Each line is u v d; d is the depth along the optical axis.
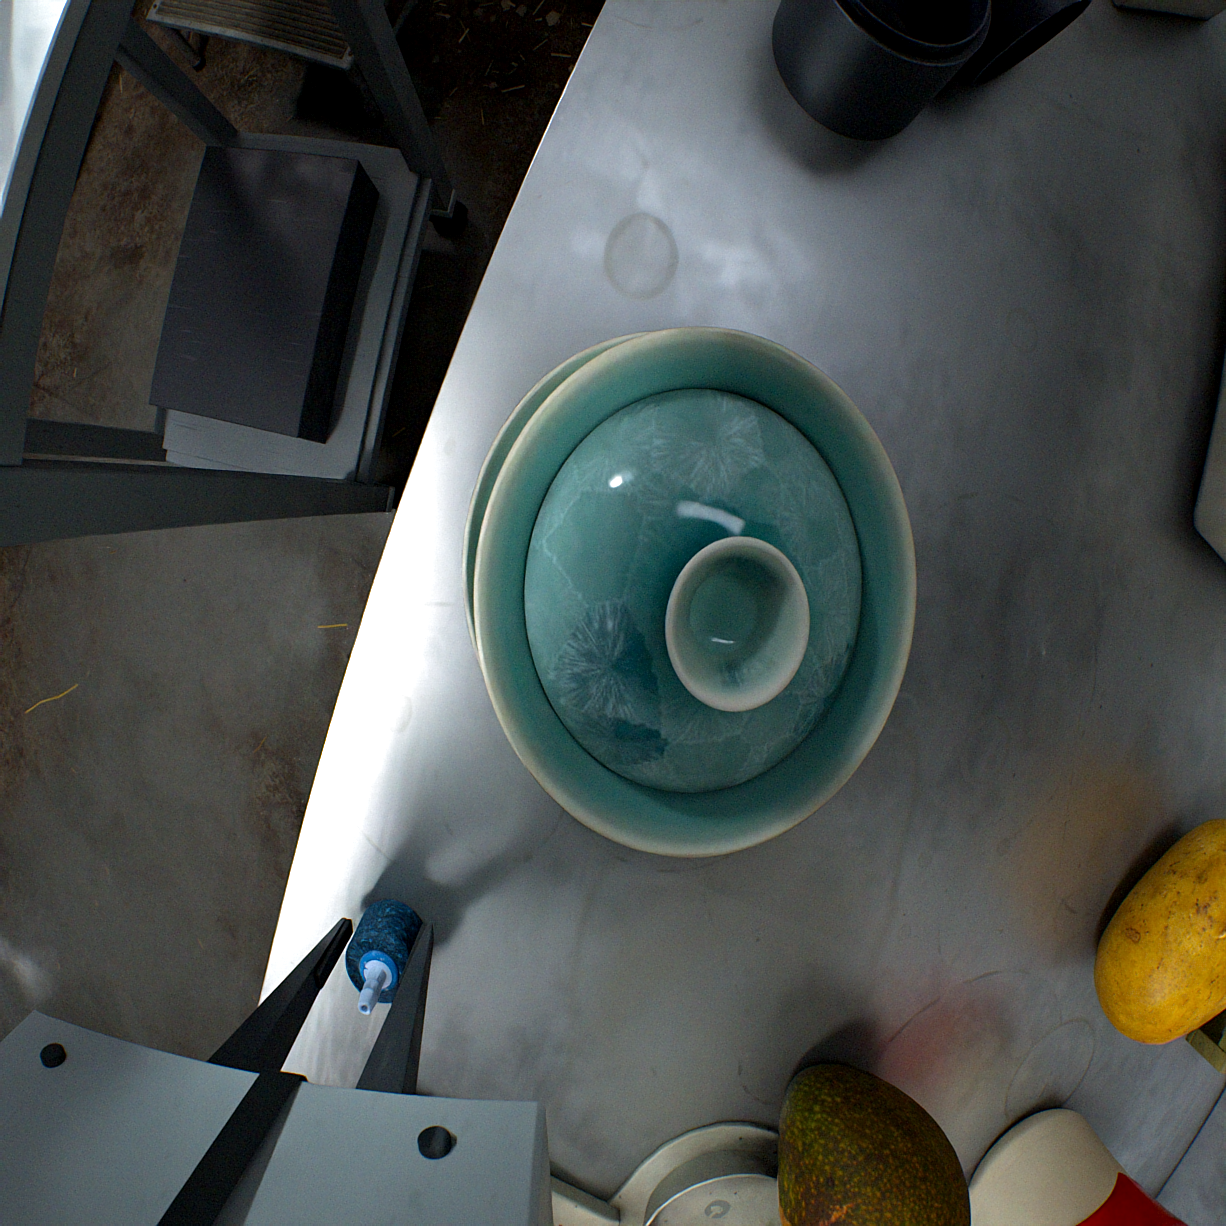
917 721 0.218
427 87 1.004
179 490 0.417
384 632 0.208
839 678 0.135
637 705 0.126
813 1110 0.203
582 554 0.125
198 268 0.728
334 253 0.735
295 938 0.219
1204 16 0.179
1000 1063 0.239
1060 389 0.206
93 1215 0.066
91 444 0.683
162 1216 0.067
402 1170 0.090
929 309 0.201
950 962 0.230
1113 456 0.209
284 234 0.729
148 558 1.080
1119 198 0.197
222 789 1.134
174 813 1.137
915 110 0.173
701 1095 0.233
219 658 1.106
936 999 0.232
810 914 0.224
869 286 0.200
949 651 0.215
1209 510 0.195
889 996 0.231
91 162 0.982
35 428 0.572
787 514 0.123
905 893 0.225
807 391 0.130
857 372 0.203
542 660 0.136
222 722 1.120
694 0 0.187
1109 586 0.215
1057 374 0.205
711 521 0.121
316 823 0.214
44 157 0.213
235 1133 0.089
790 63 0.180
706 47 0.189
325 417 0.836
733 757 0.131
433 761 0.213
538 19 0.993
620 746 0.133
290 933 0.219
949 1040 0.235
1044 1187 0.203
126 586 1.084
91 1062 0.098
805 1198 0.186
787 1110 0.212
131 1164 0.079
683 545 0.121
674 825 0.140
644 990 0.226
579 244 0.196
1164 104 0.192
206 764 1.127
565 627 0.128
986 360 0.204
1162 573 0.215
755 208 0.196
